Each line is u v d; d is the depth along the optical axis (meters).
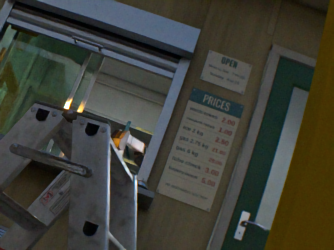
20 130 1.427
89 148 1.349
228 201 2.831
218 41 3.158
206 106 3.036
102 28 3.152
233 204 2.825
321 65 0.554
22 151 1.397
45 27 3.217
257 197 2.835
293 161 0.541
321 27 3.120
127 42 3.140
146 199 2.686
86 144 1.356
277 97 2.998
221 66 3.102
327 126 0.496
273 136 2.930
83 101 3.166
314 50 3.078
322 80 0.530
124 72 5.245
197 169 2.930
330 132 0.494
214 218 2.840
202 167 2.930
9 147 1.418
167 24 3.036
